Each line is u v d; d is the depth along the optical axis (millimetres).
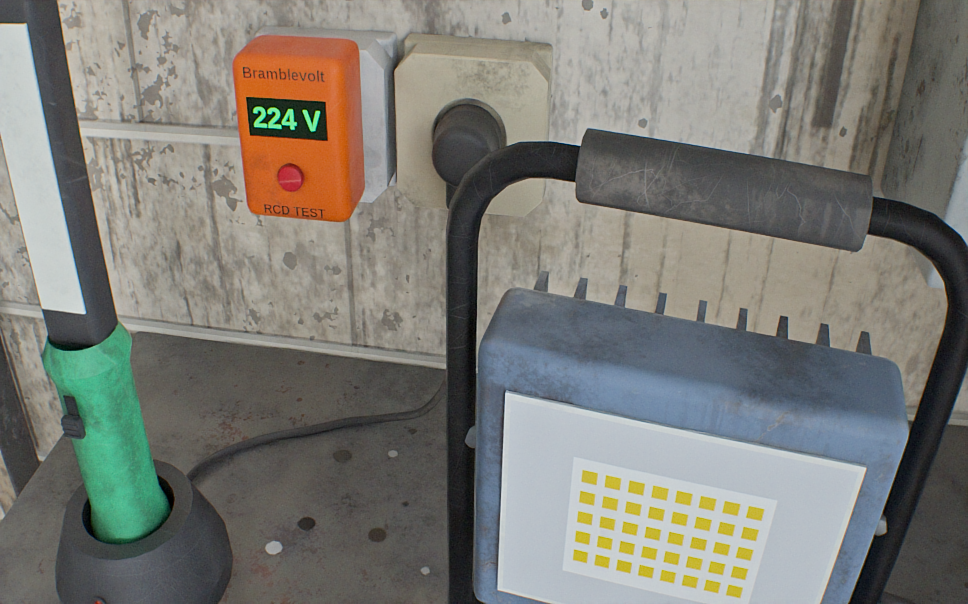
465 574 382
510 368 290
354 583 457
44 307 361
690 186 262
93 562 404
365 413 566
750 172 258
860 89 472
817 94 478
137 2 509
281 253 583
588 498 306
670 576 313
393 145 513
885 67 464
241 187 562
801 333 554
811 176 255
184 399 571
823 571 292
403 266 574
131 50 525
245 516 491
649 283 553
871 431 263
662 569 312
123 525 413
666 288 553
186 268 601
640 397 281
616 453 293
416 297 584
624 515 305
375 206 555
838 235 255
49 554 460
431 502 506
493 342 292
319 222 567
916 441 286
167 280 608
